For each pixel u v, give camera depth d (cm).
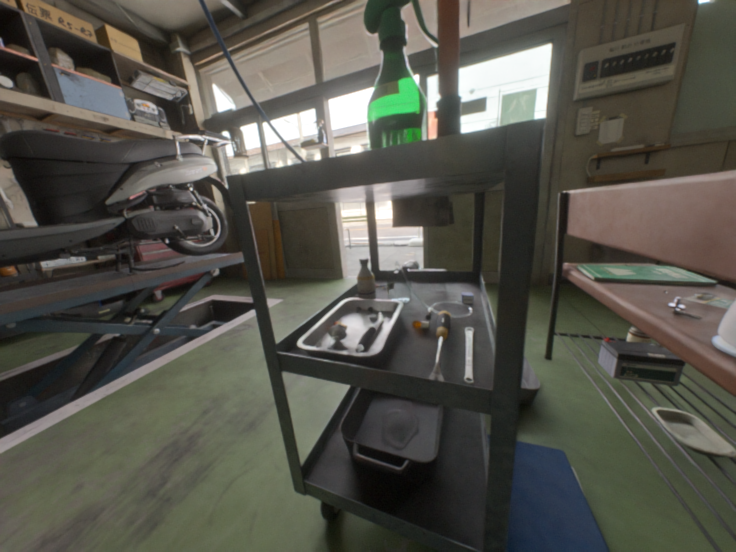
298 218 272.4
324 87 216.8
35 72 169.5
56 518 61.6
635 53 141.7
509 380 28.5
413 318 58.8
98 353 159.7
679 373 68.1
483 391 30.5
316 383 103.3
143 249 218.8
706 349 41.2
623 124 156.7
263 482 66.0
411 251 397.2
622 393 85.4
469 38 171.9
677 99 145.7
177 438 82.0
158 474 70.5
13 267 164.8
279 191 33.4
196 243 177.8
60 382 144.6
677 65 142.2
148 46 258.8
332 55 291.6
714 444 52.8
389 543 51.9
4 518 62.5
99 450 79.9
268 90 343.3
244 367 118.8
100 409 98.4
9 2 157.4
